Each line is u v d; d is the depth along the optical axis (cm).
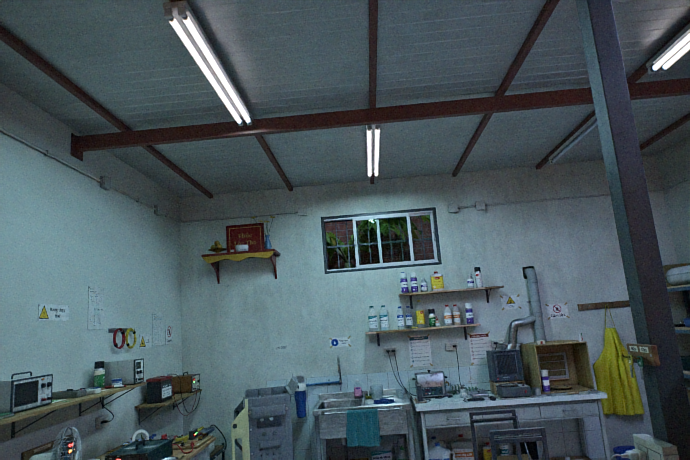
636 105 382.2
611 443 470.2
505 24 260.4
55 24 231.8
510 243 508.9
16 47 240.2
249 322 509.5
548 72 317.5
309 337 503.4
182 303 516.9
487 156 477.9
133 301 413.5
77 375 327.2
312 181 515.7
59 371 308.9
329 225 696.4
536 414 424.5
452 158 476.3
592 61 127.0
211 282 519.1
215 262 510.3
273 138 391.1
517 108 333.8
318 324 505.2
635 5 252.2
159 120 342.8
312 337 503.2
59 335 311.9
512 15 252.6
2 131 274.6
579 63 308.2
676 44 279.8
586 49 129.6
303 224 524.6
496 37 271.7
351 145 420.7
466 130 406.8
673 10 259.2
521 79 323.6
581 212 510.4
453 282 505.1
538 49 288.3
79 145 346.3
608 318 490.4
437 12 245.2
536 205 514.3
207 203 534.6
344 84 312.4
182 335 511.0
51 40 243.7
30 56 248.5
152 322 445.9
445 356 492.7
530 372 465.3
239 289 516.1
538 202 514.8
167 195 505.6
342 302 507.8
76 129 346.9
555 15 255.5
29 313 286.2
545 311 495.0
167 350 473.2
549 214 511.9
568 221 509.5
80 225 345.5
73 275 332.2
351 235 635.2
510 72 305.9
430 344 495.6
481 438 477.2
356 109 349.7
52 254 311.8
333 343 500.9
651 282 113.9
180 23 226.6
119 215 402.1
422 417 429.0
